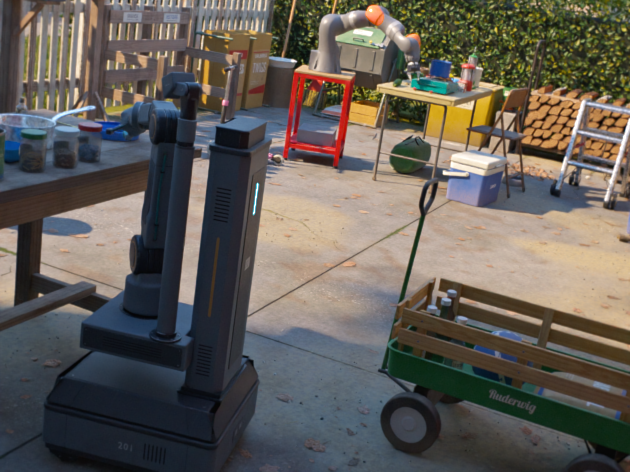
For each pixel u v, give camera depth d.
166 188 2.494
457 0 9.295
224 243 2.435
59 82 7.277
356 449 2.917
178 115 2.437
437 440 3.049
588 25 8.863
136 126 2.735
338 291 4.336
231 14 9.410
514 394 2.767
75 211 4.990
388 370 2.963
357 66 9.107
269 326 3.802
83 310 3.690
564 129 8.571
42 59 7.022
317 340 3.729
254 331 3.729
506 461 2.975
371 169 7.176
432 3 9.510
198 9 8.852
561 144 8.607
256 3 9.823
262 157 2.504
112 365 2.681
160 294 2.456
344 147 7.916
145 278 2.586
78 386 2.557
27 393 2.968
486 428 3.182
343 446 2.924
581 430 2.698
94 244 4.500
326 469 2.775
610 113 8.387
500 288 4.724
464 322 2.885
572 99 8.488
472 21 9.362
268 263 4.592
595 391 2.655
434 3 9.448
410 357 2.898
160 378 2.644
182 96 2.308
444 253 5.201
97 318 2.557
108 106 7.924
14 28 6.446
